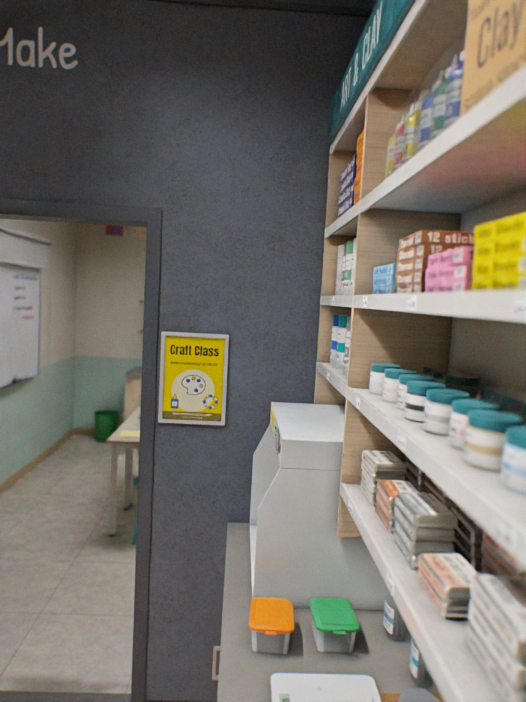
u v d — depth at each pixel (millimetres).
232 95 2089
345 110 1726
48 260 5642
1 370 4617
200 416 2197
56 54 2052
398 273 1256
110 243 6620
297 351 2192
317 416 1915
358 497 1456
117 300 6687
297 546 1607
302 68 2090
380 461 1408
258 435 2219
